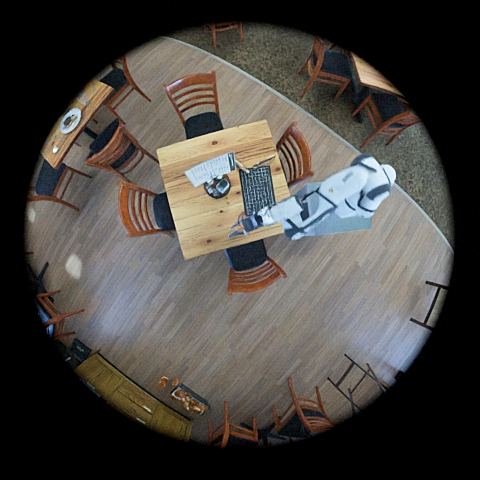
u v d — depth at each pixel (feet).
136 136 7.118
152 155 7.098
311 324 6.951
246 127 4.616
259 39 7.239
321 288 6.986
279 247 7.019
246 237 4.550
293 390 6.252
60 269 6.986
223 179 4.403
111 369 6.407
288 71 7.192
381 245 7.025
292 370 6.905
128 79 5.670
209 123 5.547
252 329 6.945
